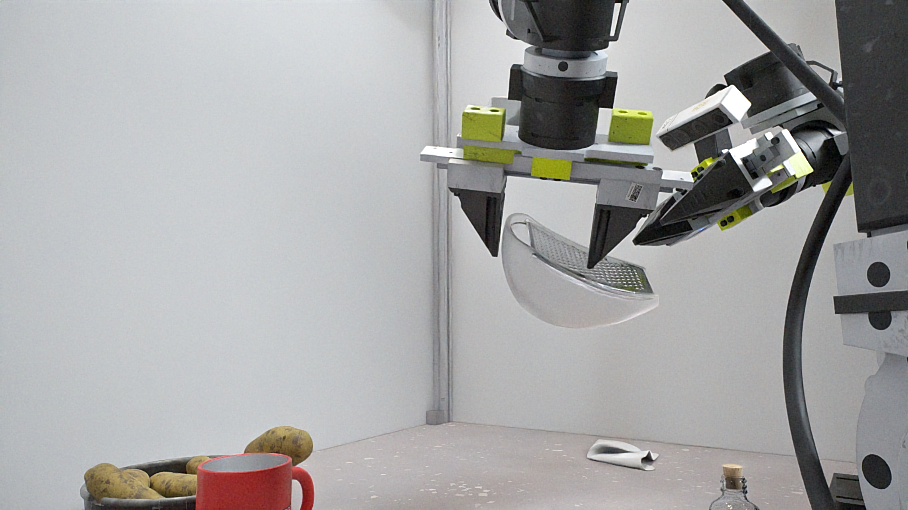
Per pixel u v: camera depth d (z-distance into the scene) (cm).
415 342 135.1
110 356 81.7
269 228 104.1
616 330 122.1
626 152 46.5
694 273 115.4
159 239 88.1
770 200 59.4
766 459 102.7
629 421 119.5
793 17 110.4
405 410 131.0
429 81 145.0
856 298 17.7
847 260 18.1
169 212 89.6
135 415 84.0
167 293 88.6
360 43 125.7
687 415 114.2
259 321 101.4
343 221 118.7
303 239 110.1
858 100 18.2
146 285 86.2
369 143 126.2
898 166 17.0
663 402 116.6
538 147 46.7
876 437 18.0
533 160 46.8
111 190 83.0
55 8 78.9
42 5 77.7
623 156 46.6
